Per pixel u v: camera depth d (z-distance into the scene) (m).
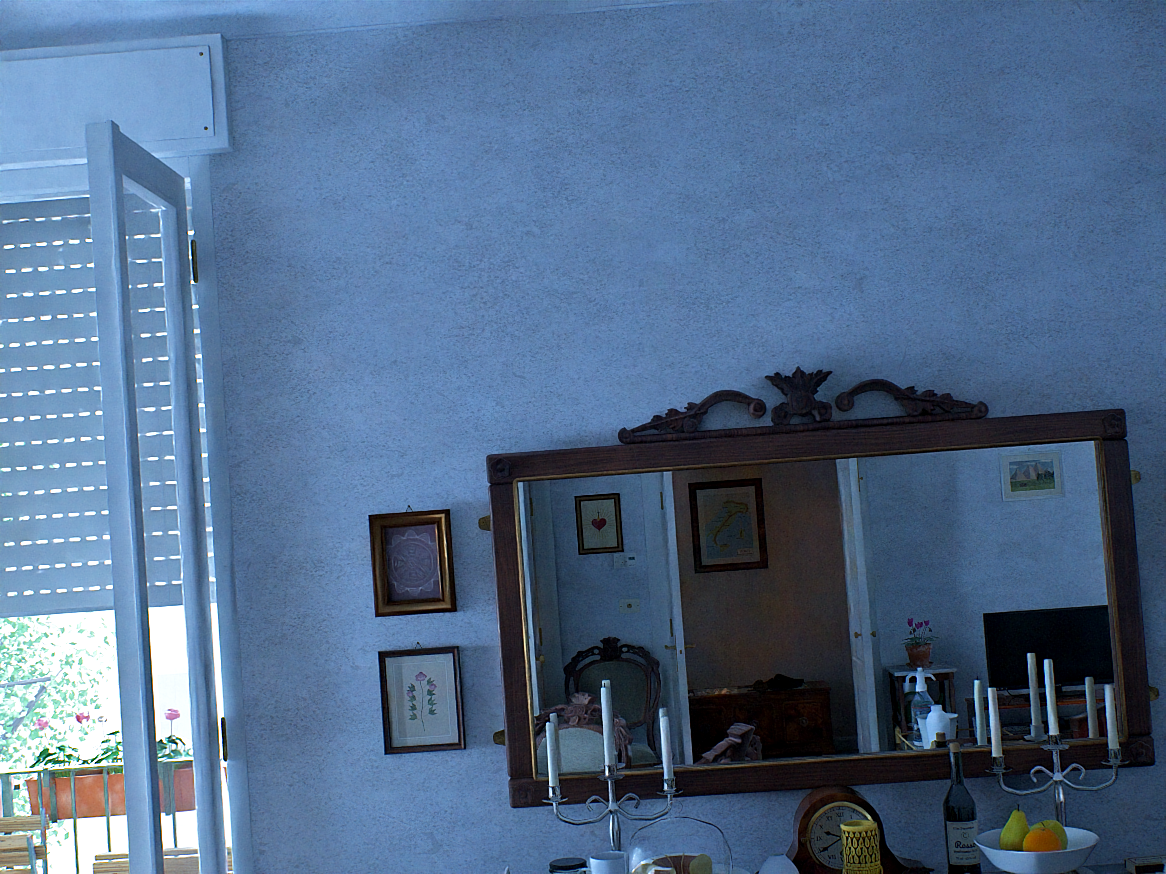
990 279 3.673
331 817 3.672
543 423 3.692
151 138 3.690
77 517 3.884
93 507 3.882
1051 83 3.686
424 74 3.732
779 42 3.709
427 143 3.726
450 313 3.709
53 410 3.894
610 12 3.724
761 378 3.680
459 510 3.690
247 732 3.685
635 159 3.709
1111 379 3.655
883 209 3.687
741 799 3.644
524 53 3.727
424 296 3.712
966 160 3.685
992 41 3.694
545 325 3.701
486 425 3.696
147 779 3.109
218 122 3.692
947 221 3.681
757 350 3.683
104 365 3.164
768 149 3.700
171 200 3.606
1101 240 3.668
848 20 3.706
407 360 3.707
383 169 3.727
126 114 3.694
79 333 3.900
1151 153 3.672
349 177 3.728
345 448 3.704
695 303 3.692
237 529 3.704
